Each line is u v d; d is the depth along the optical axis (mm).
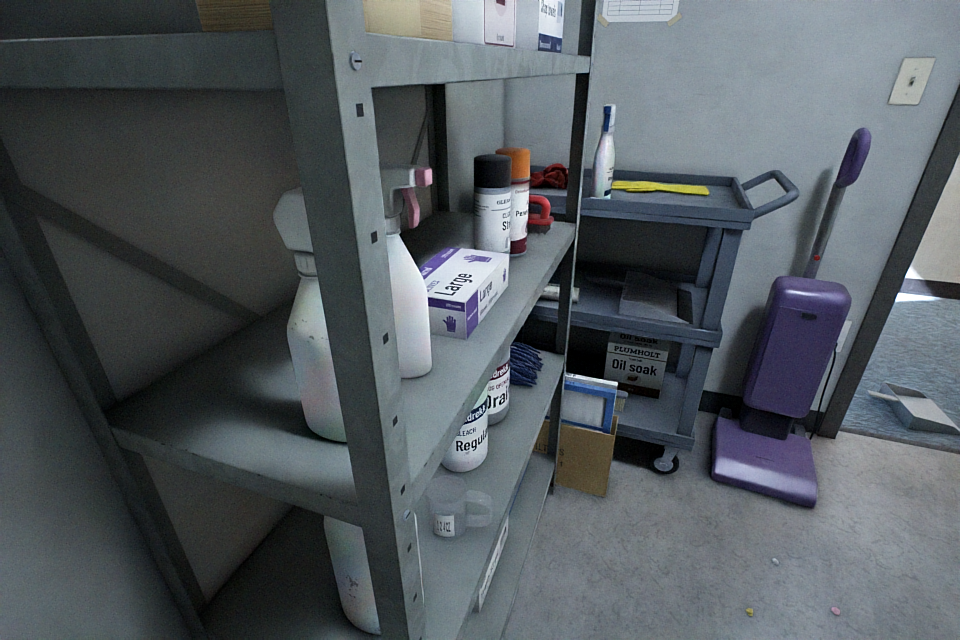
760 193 1529
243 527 779
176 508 652
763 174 1417
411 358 574
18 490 474
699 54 1425
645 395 1724
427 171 480
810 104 1387
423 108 1132
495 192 826
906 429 1830
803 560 1347
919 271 2840
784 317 1443
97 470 544
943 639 1160
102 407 534
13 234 415
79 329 500
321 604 724
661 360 1643
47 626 519
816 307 1397
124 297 543
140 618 625
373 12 351
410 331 557
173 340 609
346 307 319
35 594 503
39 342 472
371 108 286
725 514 1487
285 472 455
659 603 1242
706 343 1335
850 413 1916
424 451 479
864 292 1550
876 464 1669
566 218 1177
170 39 278
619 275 1750
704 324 1326
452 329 672
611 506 1516
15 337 453
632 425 1543
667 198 1382
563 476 1567
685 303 1532
